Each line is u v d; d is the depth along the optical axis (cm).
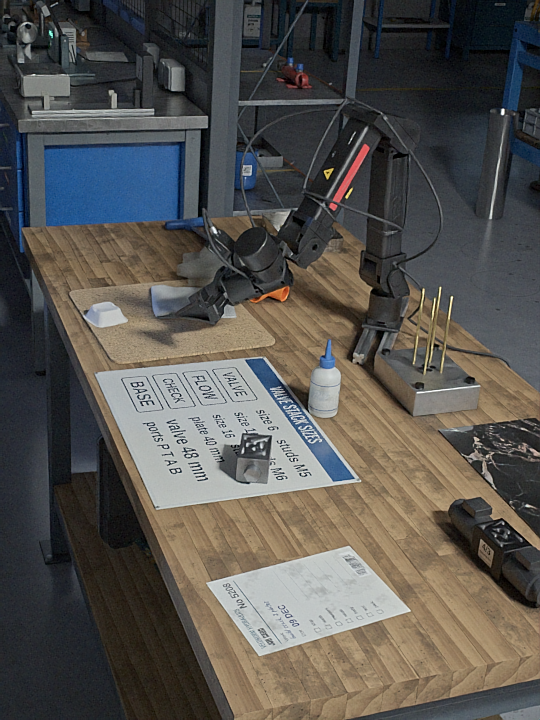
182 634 228.4
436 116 761.2
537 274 494.6
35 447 333.9
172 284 227.7
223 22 340.5
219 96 350.2
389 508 157.9
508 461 171.5
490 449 174.5
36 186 347.3
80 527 260.3
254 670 126.0
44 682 244.3
